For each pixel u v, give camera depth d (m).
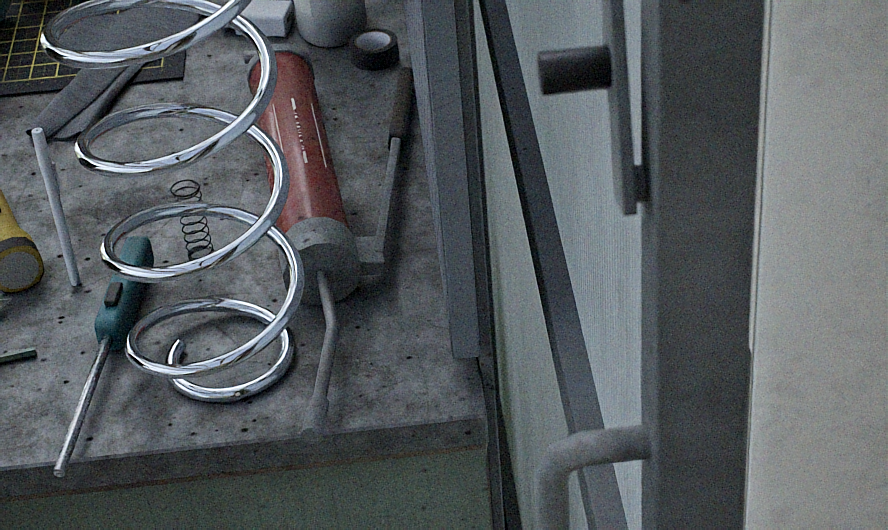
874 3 0.772
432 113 1.137
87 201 1.512
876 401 0.920
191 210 1.314
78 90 1.635
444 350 1.322
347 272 1.359
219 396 1.287
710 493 0.797
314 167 1.426
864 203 0.840
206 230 1.466
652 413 0.777
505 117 1.505
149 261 1.413
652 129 0.687
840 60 0.789
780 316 0.879
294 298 1.265
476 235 1.224
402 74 1.592
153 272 1.193
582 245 1.183
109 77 1.657
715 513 0.806
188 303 1.357
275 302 1.383
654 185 0.698
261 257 1.431
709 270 0.718
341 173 1.517
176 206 1.311
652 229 0.716
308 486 1.318
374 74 1.640
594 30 0.994
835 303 0.877
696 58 0.655
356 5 1.673
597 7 0.969
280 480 1.312
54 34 1.137
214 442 1.261
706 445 0.779
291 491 1.320
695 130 0.675
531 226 1.351
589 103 1.055
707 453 0.782
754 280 0.865
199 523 1.333
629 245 0.944
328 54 1.675
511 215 1.864
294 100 1.507
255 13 1.700
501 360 2.387
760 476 0.948
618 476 1.118
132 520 1.325
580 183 1.154
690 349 0.743
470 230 1.197
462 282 1.223
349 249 1.347
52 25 1.148
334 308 1.318
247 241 1.191
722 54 0.655
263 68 1.171
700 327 0.736
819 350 0.895
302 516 1.337
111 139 1.586
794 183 0.829
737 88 0.664
